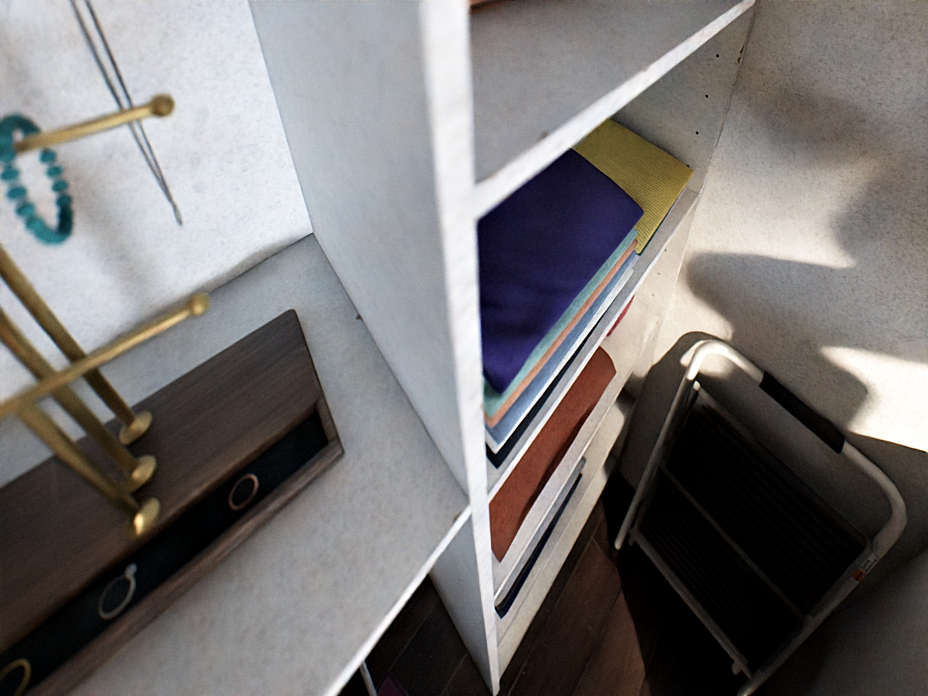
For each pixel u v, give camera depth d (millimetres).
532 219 441
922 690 487
